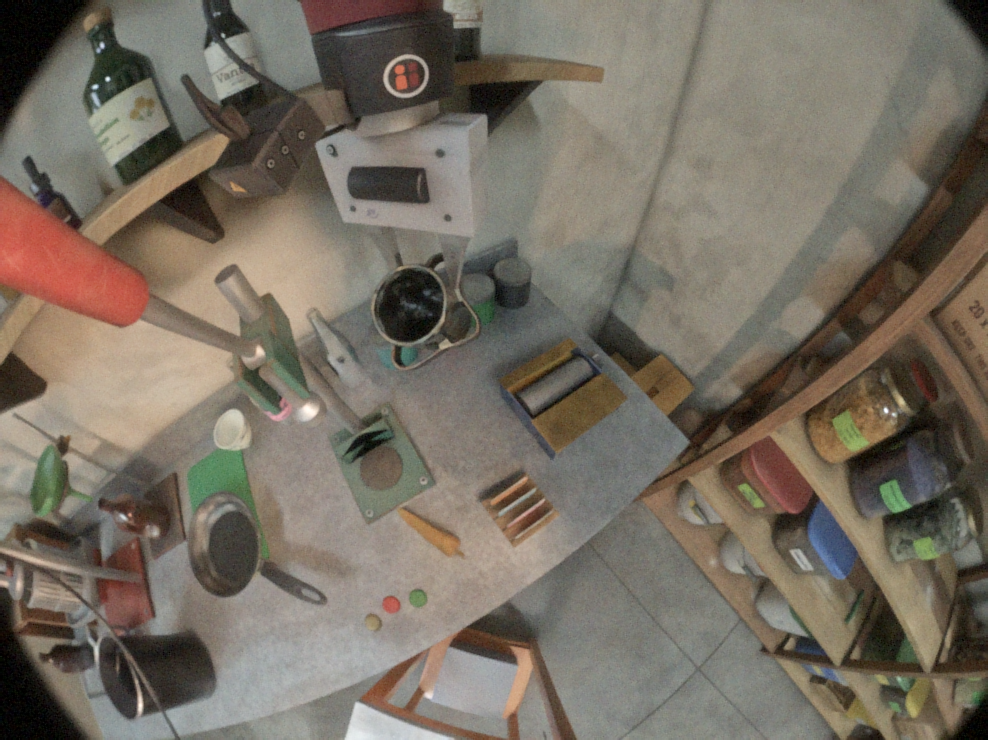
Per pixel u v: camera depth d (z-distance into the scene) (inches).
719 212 29.89
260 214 13.31
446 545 16.69
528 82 11.65
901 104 7.40
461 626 15.03
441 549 16.67
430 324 15.27
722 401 43.43
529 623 39.68
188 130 7.22
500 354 25.64
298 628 13.40
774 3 9.93
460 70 8.49
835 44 8.74
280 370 8.45
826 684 21.57
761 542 29.47
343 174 7.75
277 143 3.33
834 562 20.59
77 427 8.86
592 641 38.00
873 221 15.50
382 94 4.37
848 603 22.53
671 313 44.61
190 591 12.55
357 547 17.07
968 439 10.09
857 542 15.63
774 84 16.02
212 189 10.26
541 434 19.88
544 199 26.91
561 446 19.44
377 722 10.35
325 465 19.80
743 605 36.47
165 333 12.73
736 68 17.76
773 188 22.89
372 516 17.88
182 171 5.13
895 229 13.84
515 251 29.19
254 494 17.86
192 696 6.60
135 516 11.17
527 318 27.84
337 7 2.92
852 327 21.84
